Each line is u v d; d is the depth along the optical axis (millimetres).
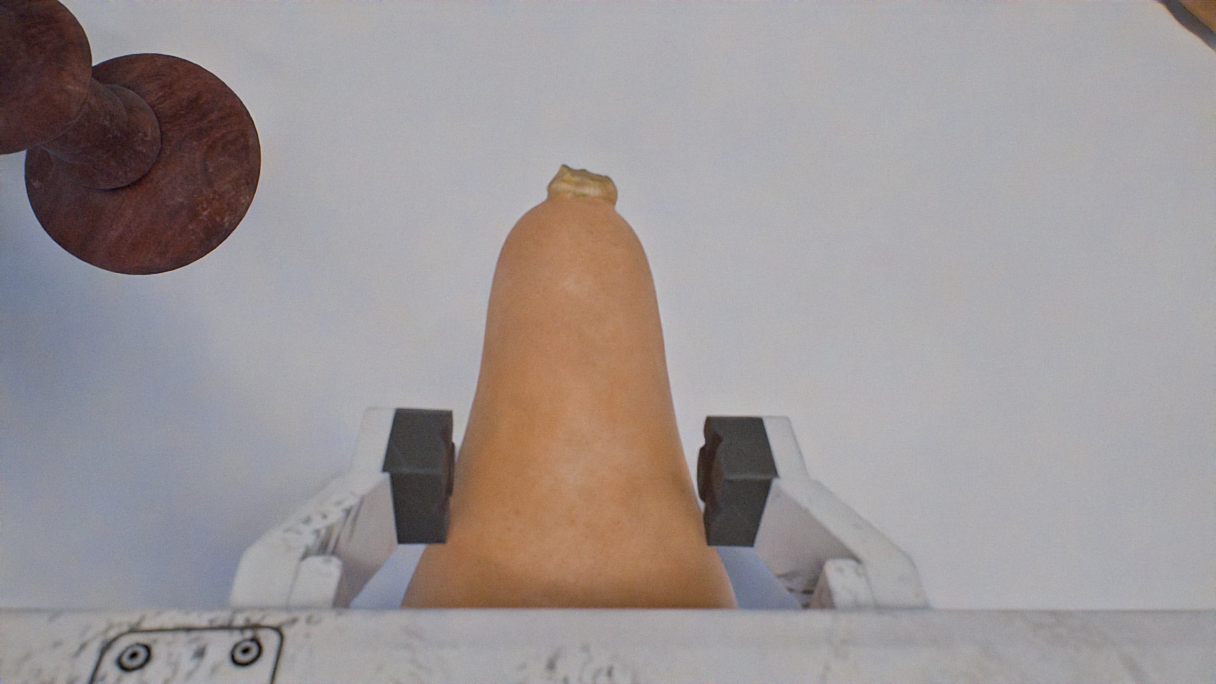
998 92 290
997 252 282
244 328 277
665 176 285
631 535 141
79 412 272
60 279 279
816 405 273
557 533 139
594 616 104
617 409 147
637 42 293
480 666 97
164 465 270
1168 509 269
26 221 282
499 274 159
